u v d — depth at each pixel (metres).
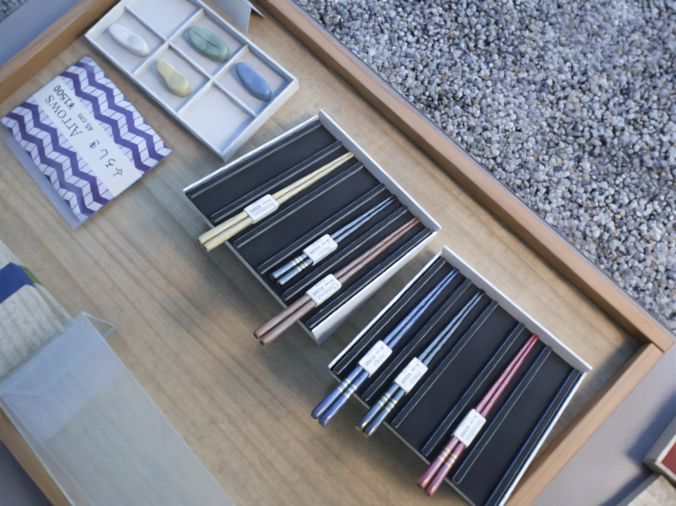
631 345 0.678
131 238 0.732
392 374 0.605
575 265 0.674
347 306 0.630
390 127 0.750
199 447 0.673
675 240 1.370
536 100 1.467
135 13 0.787
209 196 0.646
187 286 0.715
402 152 0.742
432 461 0.564
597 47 1.486
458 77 1.484
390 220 0.687
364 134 0.750
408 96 1.488
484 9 1.529
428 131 0.718
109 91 0.765
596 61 1.485
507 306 0.674
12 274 0.657
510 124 1.447
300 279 0.627
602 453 0.662
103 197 0.734
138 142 0.744
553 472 0.626
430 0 1.534
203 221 0.733
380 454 0.663
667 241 1.371
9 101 0.781
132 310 0.711
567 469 0.660
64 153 0.745
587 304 0.690
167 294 0.714
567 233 1.389
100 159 0.741
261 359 0.692
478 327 0.652
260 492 0.659
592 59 1.483
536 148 1.435
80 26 0.787
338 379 0.620
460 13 1.524
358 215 0.687
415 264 0.709
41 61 0.781
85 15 0.780
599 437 0.666
